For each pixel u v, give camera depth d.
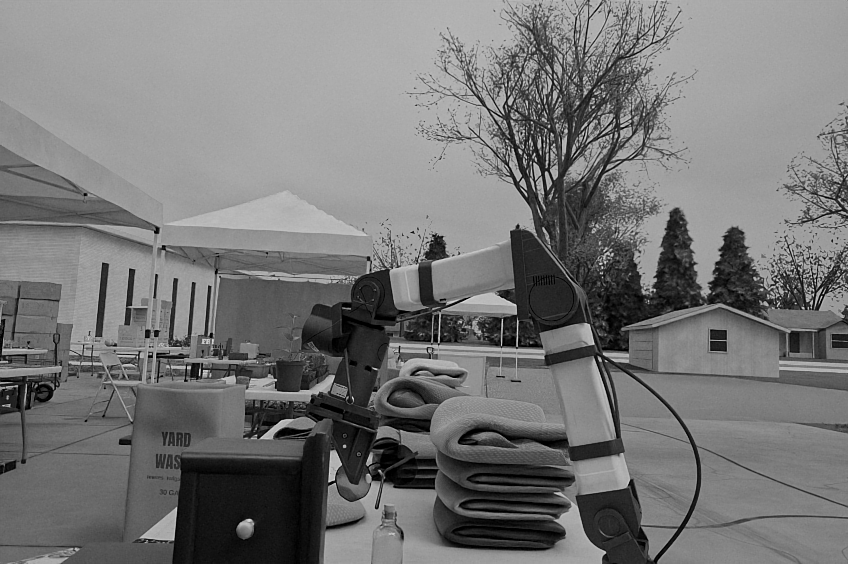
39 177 5.709
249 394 3.423
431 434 1.097
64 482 4.213
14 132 3.594
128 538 2.768
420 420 1.712
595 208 38.309
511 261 0.783
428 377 2.059
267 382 4.141
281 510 0.502
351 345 0.862
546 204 38.359
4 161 5.499
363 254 7.359
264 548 0.498
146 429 2.814
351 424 0.834
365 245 7.370
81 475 4.434
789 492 4.922
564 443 0.989
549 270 0.751
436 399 1.693
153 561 0.521
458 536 0.954
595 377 0.741
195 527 0.495
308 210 8.046
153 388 2.815
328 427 0.531
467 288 0.812
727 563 3.169
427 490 1.312
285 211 8.042
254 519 0.499
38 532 3.172
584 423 0.737
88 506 3.673
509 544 0.945
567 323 0.748
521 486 0.963
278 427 2.129
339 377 0.855
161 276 7.175
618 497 0.706
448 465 1.049
